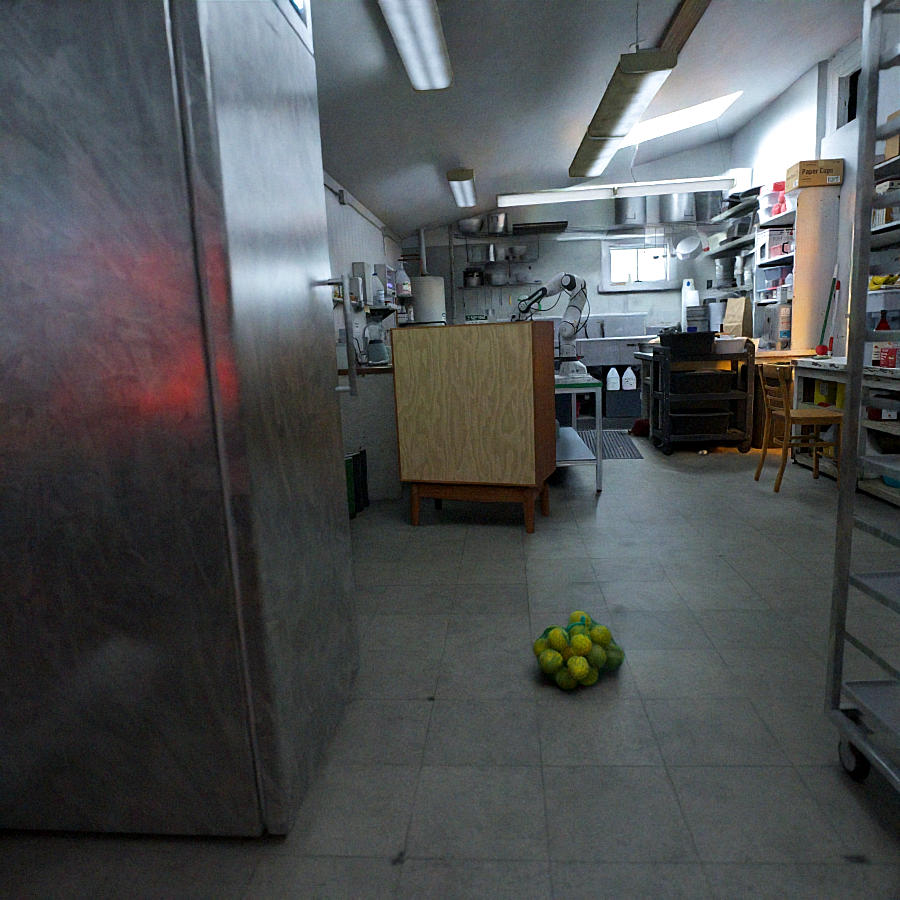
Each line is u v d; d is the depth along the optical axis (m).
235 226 1.201
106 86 1.127
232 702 1.330
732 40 4.506
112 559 1.292
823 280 5.506
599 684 1.996
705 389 5.355
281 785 1.360
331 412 1.822
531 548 3.281
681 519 3.648
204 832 1.394
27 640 1.341
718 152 7.922
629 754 1.659
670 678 2.009
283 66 1.494
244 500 1.248
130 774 1.382
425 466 3.640
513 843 1.386
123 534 1.280
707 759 1.624
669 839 1.374
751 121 7.222
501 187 7.059
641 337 7.671
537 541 3.386
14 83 1.138
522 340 3.312
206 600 1.293
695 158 7.955
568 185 8.011
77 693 1.355
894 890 1.216
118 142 1.143
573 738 1.737
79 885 1.318
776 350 5.694
